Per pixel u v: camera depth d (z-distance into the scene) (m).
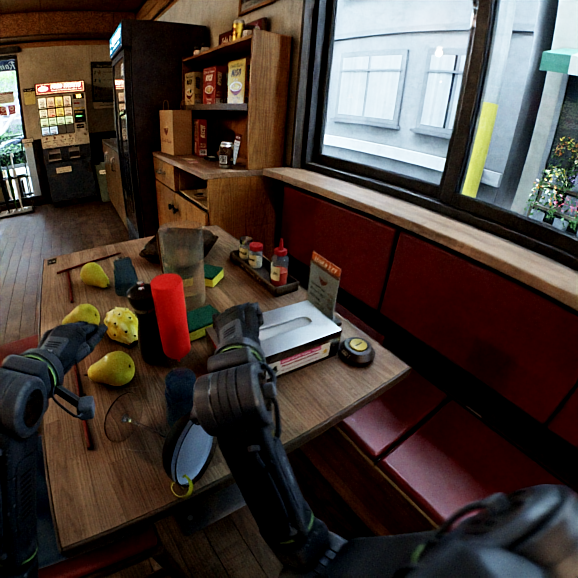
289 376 0.616
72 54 3.204
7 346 0.928
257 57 1.182
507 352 0.794
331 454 0.955
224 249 1.116
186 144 1.813
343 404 0.562
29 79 3.046
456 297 0.899
